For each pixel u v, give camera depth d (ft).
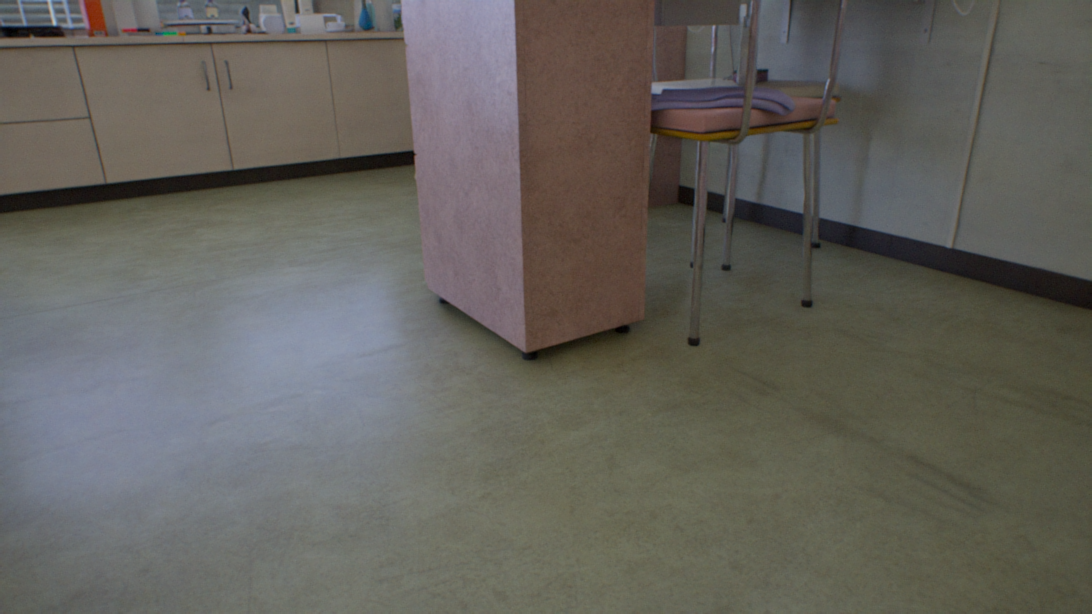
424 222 5.339
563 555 2.856
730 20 5.182
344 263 6.531
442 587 2.703
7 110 8.277
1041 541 2.886
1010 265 5.564
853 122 6.453
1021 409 3.869
